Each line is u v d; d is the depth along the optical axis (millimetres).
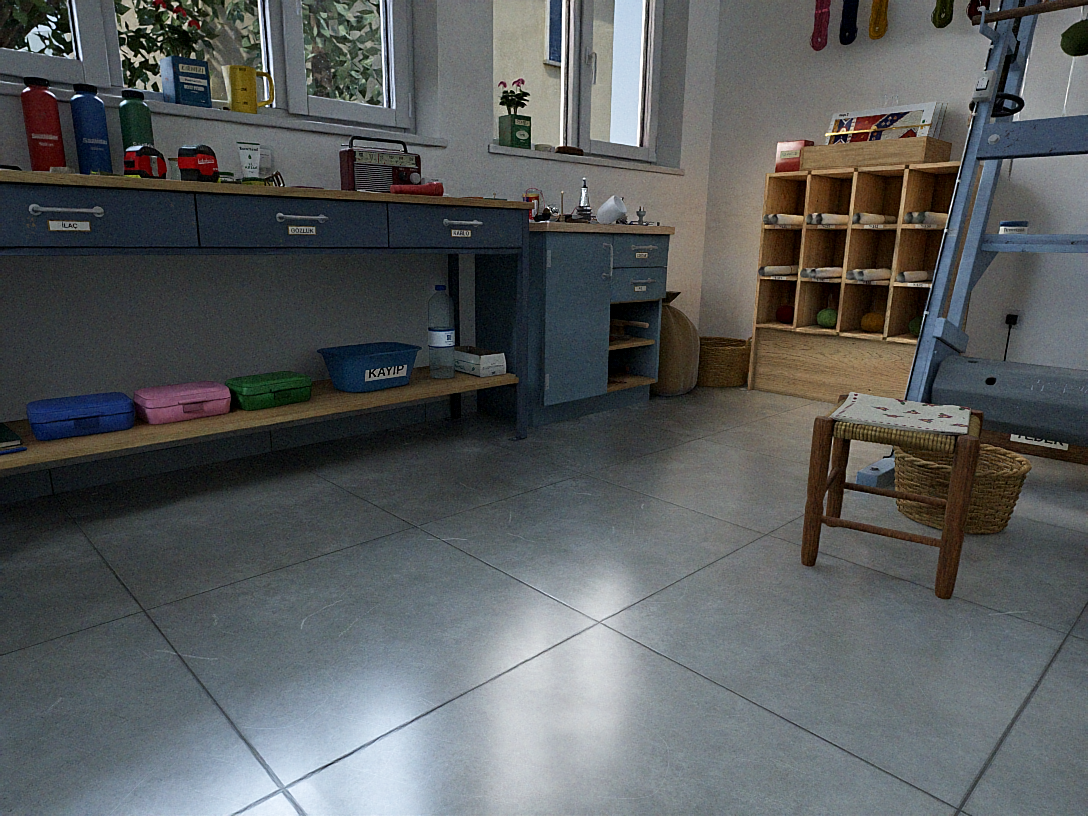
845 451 1699
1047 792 910
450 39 2490
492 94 2655
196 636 1238
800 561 1561
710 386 3420
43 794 885
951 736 1012
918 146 2690
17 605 1333
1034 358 2768
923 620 1323
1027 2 2231
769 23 3319
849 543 1658
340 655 1188
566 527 1729
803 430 2653
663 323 3150
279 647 1208
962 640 1258
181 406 1794
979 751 982
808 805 884
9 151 1717
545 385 2558
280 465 2167
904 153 2729
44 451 1541
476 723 1026
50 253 1455
